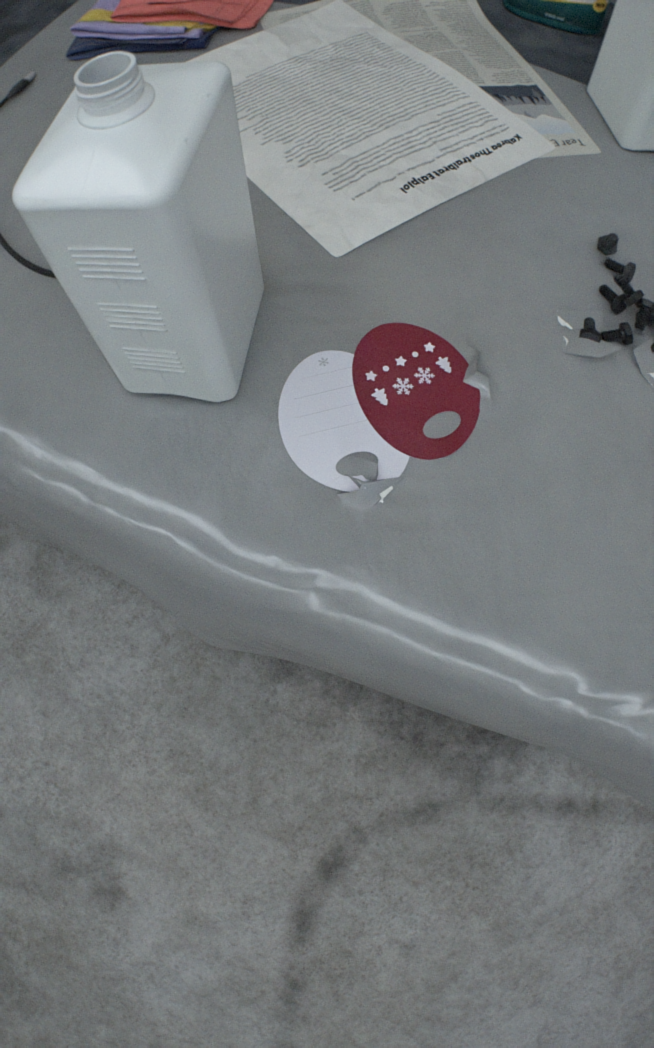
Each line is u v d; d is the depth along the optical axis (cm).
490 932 104.6
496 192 42.3
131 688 117.0
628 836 109.0
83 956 102.1
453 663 34.1
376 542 35.4
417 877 108.0
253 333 39.1
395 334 38.9
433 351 38.6
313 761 113.9
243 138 43.7
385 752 114.3
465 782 112.7
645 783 39.2
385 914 106.1
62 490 36.6
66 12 51.5
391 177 42.1
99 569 122.8
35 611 120.6
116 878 107.2
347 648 35.8
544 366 38.5
